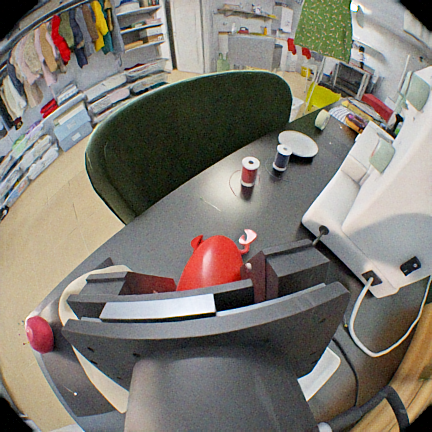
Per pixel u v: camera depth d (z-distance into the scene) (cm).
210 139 40.9
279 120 42.2
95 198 119.4
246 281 5.7
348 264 20.2
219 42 212.0
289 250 7.5
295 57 272.8
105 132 20.4
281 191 28.4
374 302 18.1
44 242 99.3
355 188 21.9
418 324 13.0
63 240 100.9
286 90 34.5
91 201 118.1
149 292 9.3
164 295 5.5
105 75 152.4
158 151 32.9
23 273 83.0
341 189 21.7
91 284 6.7
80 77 127.2
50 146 145.8
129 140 25.7
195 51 232.2
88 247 98.8
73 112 135.8
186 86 28.1
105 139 20.7
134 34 127.2
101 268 21.6
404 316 15.3
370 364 12.9
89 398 10.6
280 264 6.8
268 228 25.1
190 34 201.5
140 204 31.7
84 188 125.8
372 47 119.8
